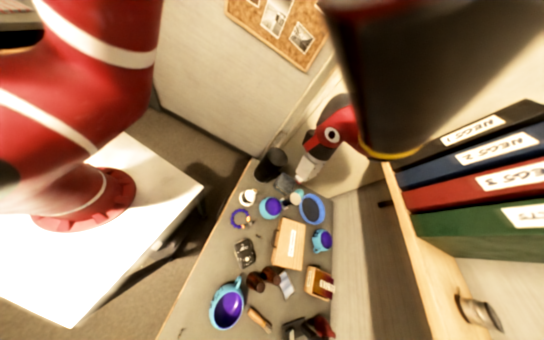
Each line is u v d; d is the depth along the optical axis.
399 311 0.364
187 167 1.362
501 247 0.213
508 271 0.252
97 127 0.180
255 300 0.436
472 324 0.211
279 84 0.932
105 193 0.320
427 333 0.302
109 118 0.192
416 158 0.349
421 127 0.090
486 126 0.251
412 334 0.321
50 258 0.271
